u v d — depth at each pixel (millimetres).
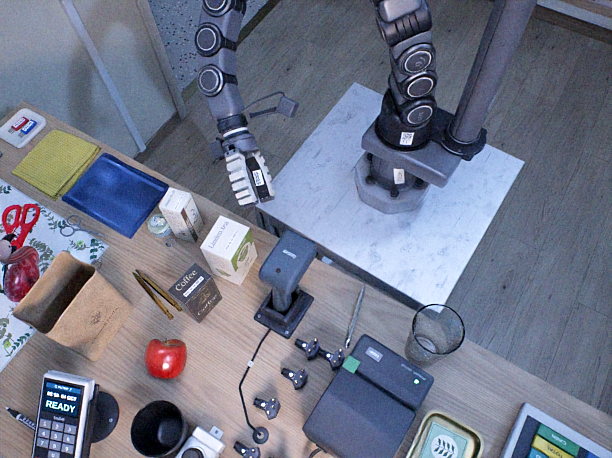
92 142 1178
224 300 986
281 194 1080
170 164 2270
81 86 1771
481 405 883
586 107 2376
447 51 2568
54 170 1134
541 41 2590
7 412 894
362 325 956
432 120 859
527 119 2349
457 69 2508
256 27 2682
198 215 1019
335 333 950
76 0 1589
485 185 1079
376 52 2575
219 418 882
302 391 901
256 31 2668
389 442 741
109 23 1750
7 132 1193
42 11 1503
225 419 881
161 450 839
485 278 1978
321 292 989
